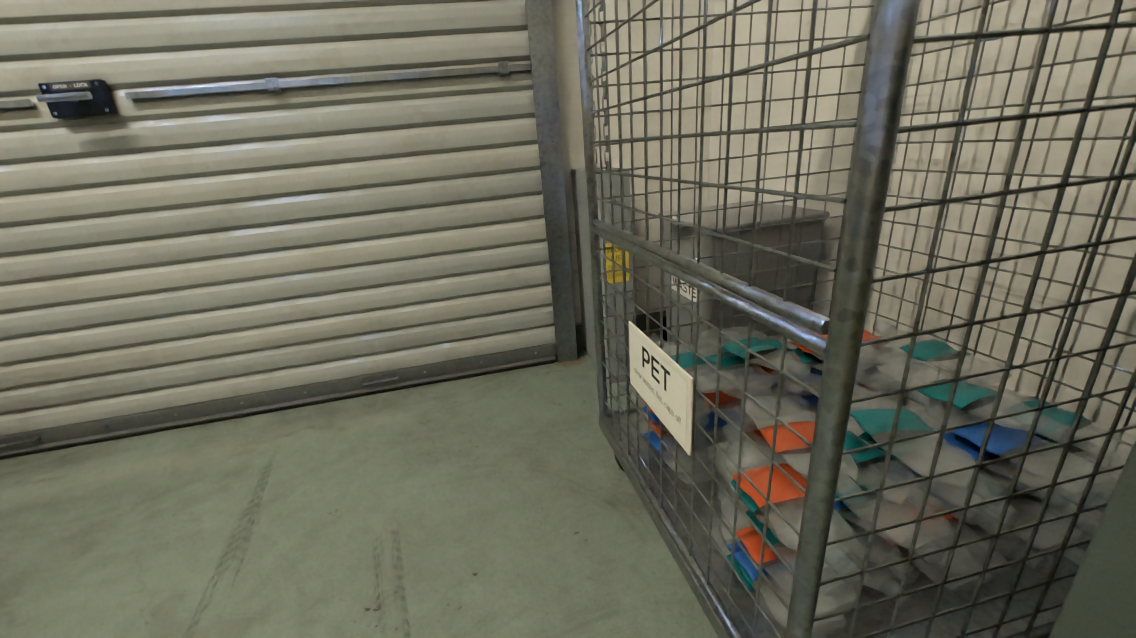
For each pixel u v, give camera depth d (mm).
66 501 1205
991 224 805
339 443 1338
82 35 1149
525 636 763
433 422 1396
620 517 981
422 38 1301
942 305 911
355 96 1310
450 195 1451
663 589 818
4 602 924
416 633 785
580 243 1584
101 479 1281
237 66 1232
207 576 937
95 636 835
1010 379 814
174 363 1465
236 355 1495
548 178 1465
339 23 1244
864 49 988
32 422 1430
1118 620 331
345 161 1367
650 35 1463
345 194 1394
